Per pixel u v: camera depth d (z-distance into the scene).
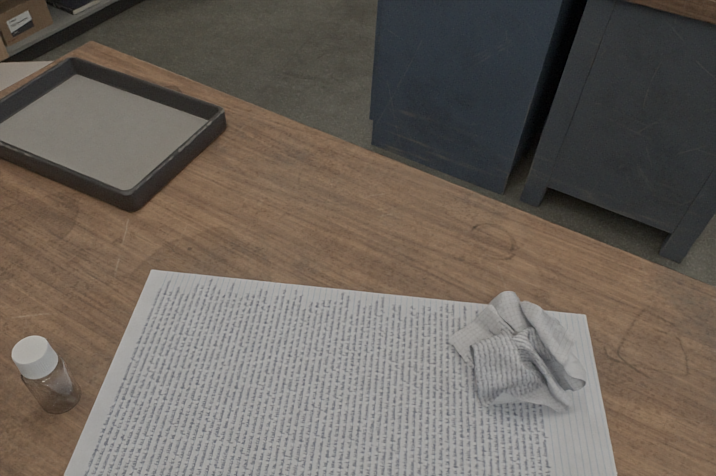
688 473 0.577
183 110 0.917
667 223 1.863
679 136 1.671
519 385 0.609
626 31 1.565
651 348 0.672
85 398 0.603
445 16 1.787
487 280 0.728
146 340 0.651
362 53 2.714
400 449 0.581
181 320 0.671
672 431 0.606
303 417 0.599
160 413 0.596
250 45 2.721
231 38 2.755
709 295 0.727
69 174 0.778
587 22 1.600
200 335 0.658
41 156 0.835
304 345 0.655
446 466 0.572
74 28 2.681
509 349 0.597
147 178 0.774
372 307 0.694
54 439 0.574
